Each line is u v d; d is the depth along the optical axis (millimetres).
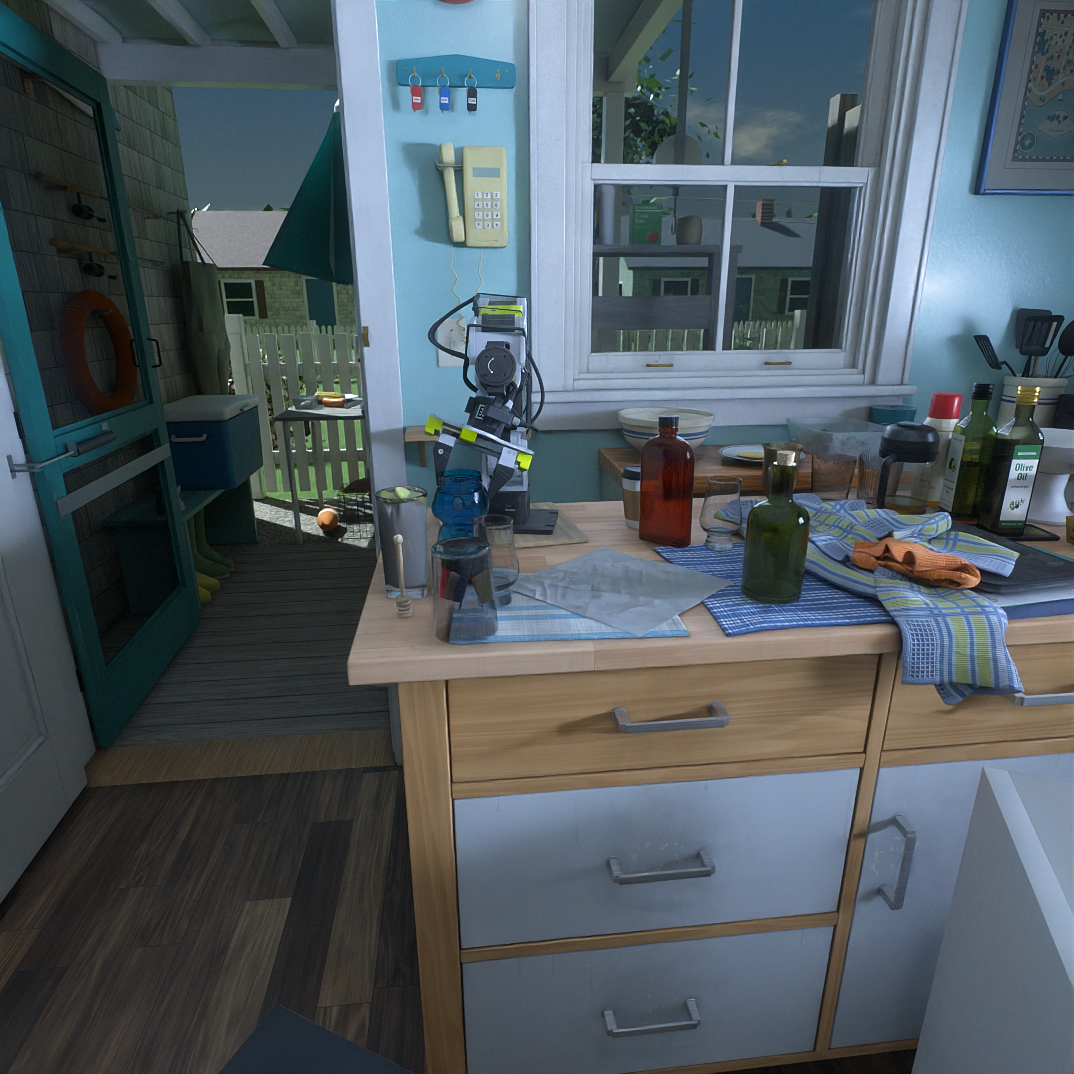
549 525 1217
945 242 1756
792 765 938
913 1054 1248
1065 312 1847
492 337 997
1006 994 683
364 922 1525
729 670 883
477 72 1518
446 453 1002
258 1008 1339
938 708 937
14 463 1780
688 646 831
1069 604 919
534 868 948
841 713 922
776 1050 1116
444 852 919
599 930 996
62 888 1620
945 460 1320
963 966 815
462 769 886
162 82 3140
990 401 1904
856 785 963
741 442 1864
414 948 1462
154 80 3113
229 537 3985
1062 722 968
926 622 853
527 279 1676
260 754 2093
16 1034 1294
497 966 996
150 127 3571
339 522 4018
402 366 1708
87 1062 1245
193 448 3287
